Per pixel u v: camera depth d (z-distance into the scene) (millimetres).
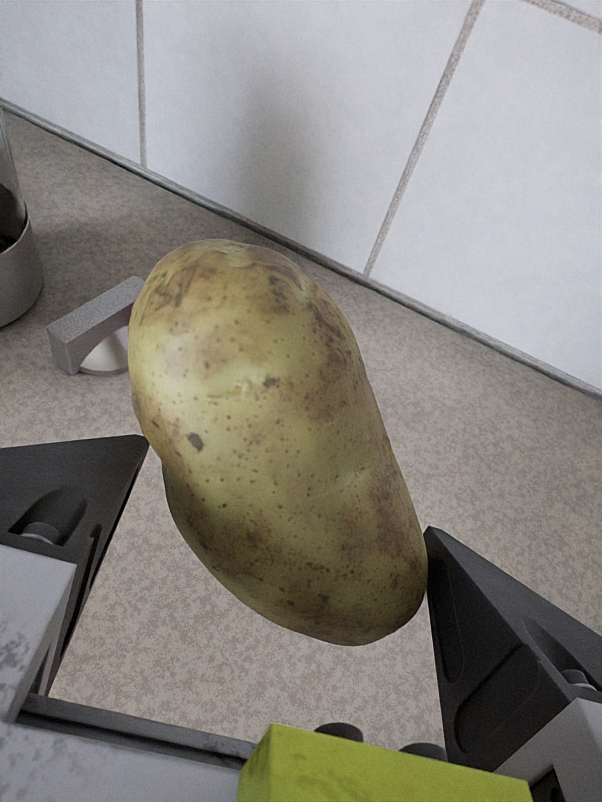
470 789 54
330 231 314
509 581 128
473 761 101
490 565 134
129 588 207
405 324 315
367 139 267
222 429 112
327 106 263
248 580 117
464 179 261
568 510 268
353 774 51
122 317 253
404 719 201
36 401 241
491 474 270
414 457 266
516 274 284
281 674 201
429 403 287
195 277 116
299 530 114
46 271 282
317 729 58
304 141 281
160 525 222
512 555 248
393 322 314
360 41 237
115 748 55
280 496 113
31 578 67
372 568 120
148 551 215
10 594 65
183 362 112
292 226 323
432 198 274
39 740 53
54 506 90
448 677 119
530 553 250
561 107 223
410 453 267
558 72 215
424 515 250
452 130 247
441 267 300
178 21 264
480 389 300
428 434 275
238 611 210
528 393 306
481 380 304
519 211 260
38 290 267
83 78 311
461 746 107
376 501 123
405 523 129
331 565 116
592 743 79
